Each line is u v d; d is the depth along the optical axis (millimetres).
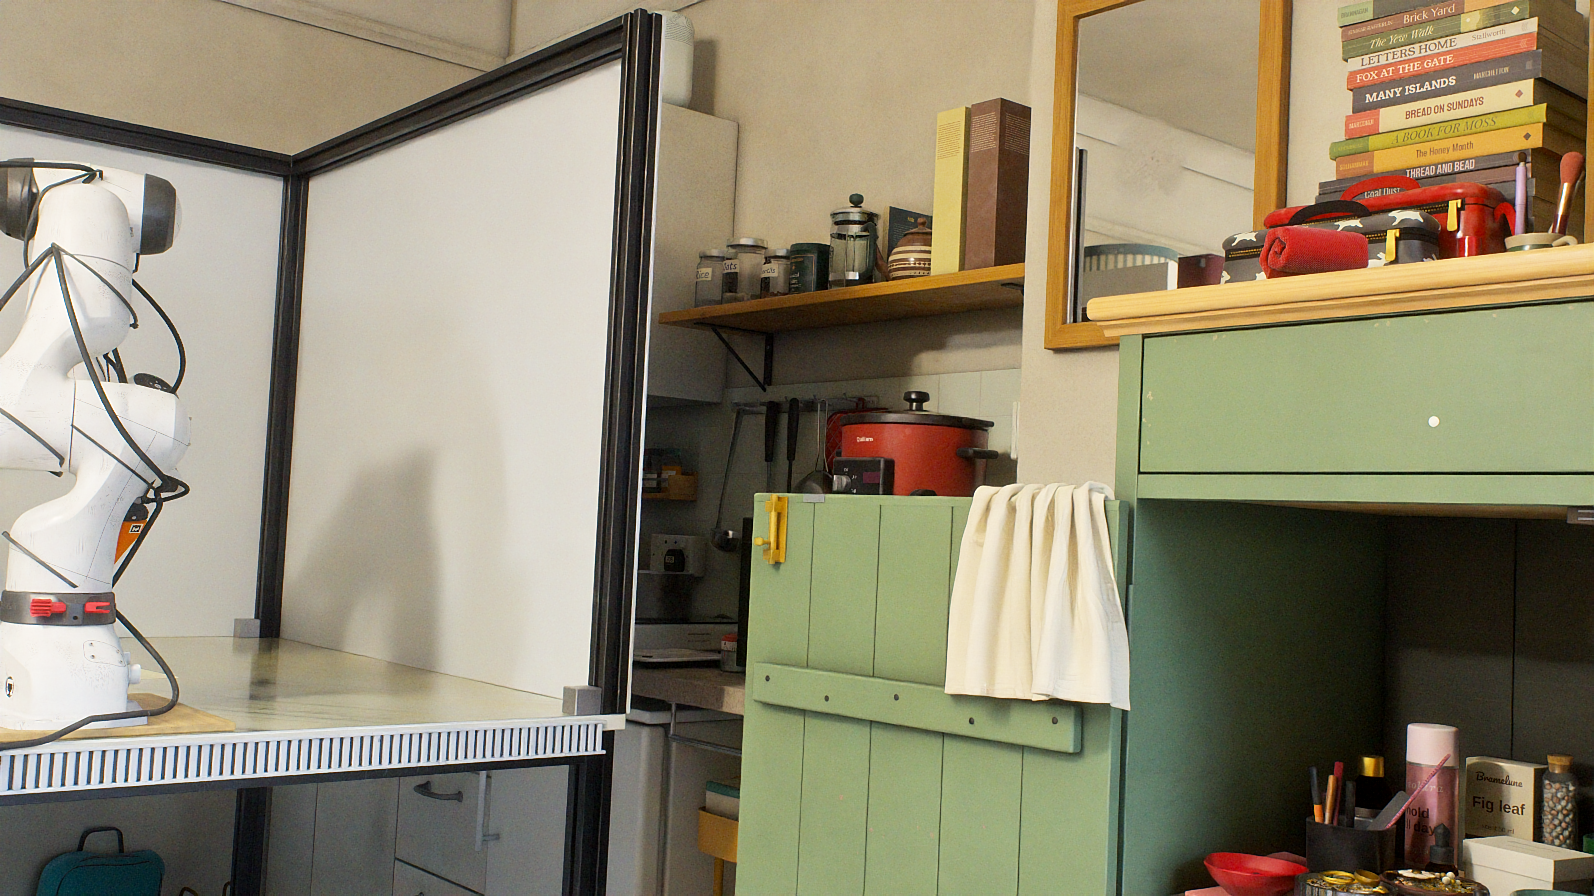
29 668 1656
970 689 1422
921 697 1520
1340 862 1428
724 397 3176
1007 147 2376
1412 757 1507
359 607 2758
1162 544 1433
